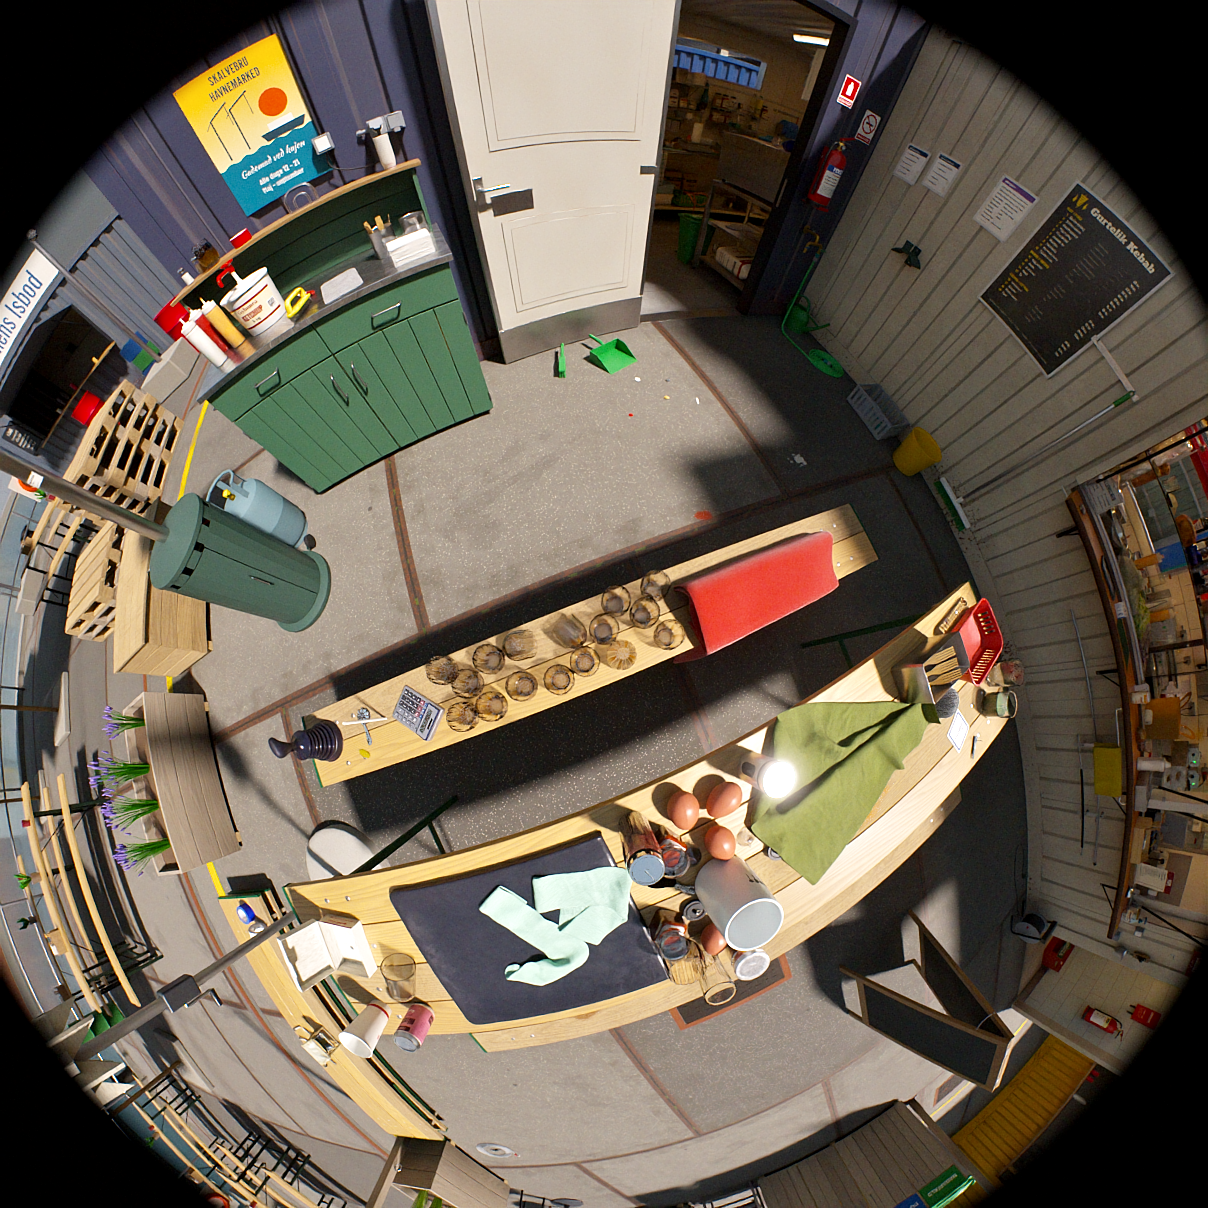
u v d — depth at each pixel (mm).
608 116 490
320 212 516
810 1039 956
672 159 1778
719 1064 946
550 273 1229
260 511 1119
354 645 1375
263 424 930
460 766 1292
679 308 1883
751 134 1375
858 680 621
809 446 1645
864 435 1700
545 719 1340
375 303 779
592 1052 985
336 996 970
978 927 1036
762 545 997
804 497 1570
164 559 616
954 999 571
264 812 1185
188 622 1179
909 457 1527
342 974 454
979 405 1042
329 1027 795
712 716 1353
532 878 535
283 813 1194
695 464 1582
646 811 570
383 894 514
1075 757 849
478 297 1310
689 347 1780
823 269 1429
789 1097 817
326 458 1310
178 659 1142
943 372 1152
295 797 1218
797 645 1417
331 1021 813
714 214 2517
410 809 1246
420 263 711
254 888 1077
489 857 545
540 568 1458
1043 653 1092
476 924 511
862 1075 802
